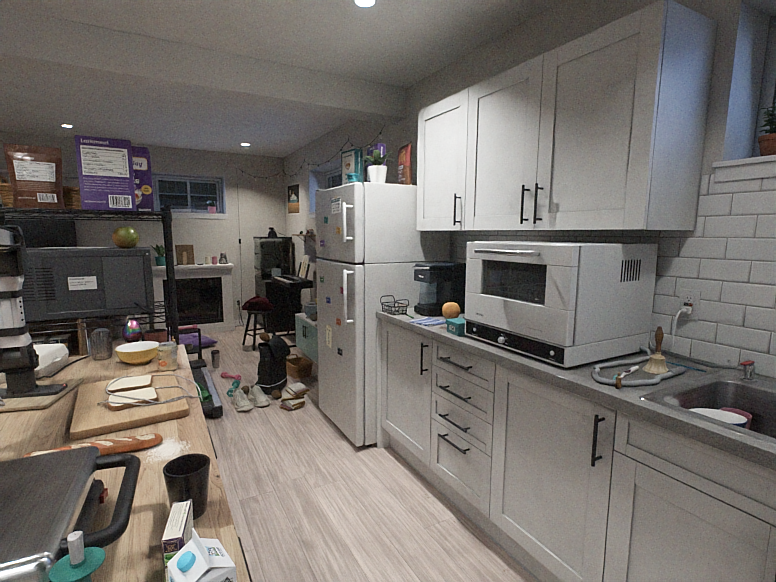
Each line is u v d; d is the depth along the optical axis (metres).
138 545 0.647
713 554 1.088
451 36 2.388
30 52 2.181
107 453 0.896
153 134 4.838
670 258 1.659
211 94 2.734
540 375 1.483
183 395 1.169
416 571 1.739
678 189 1.494
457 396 1.901
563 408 1.462
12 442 0.961
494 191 2.034
